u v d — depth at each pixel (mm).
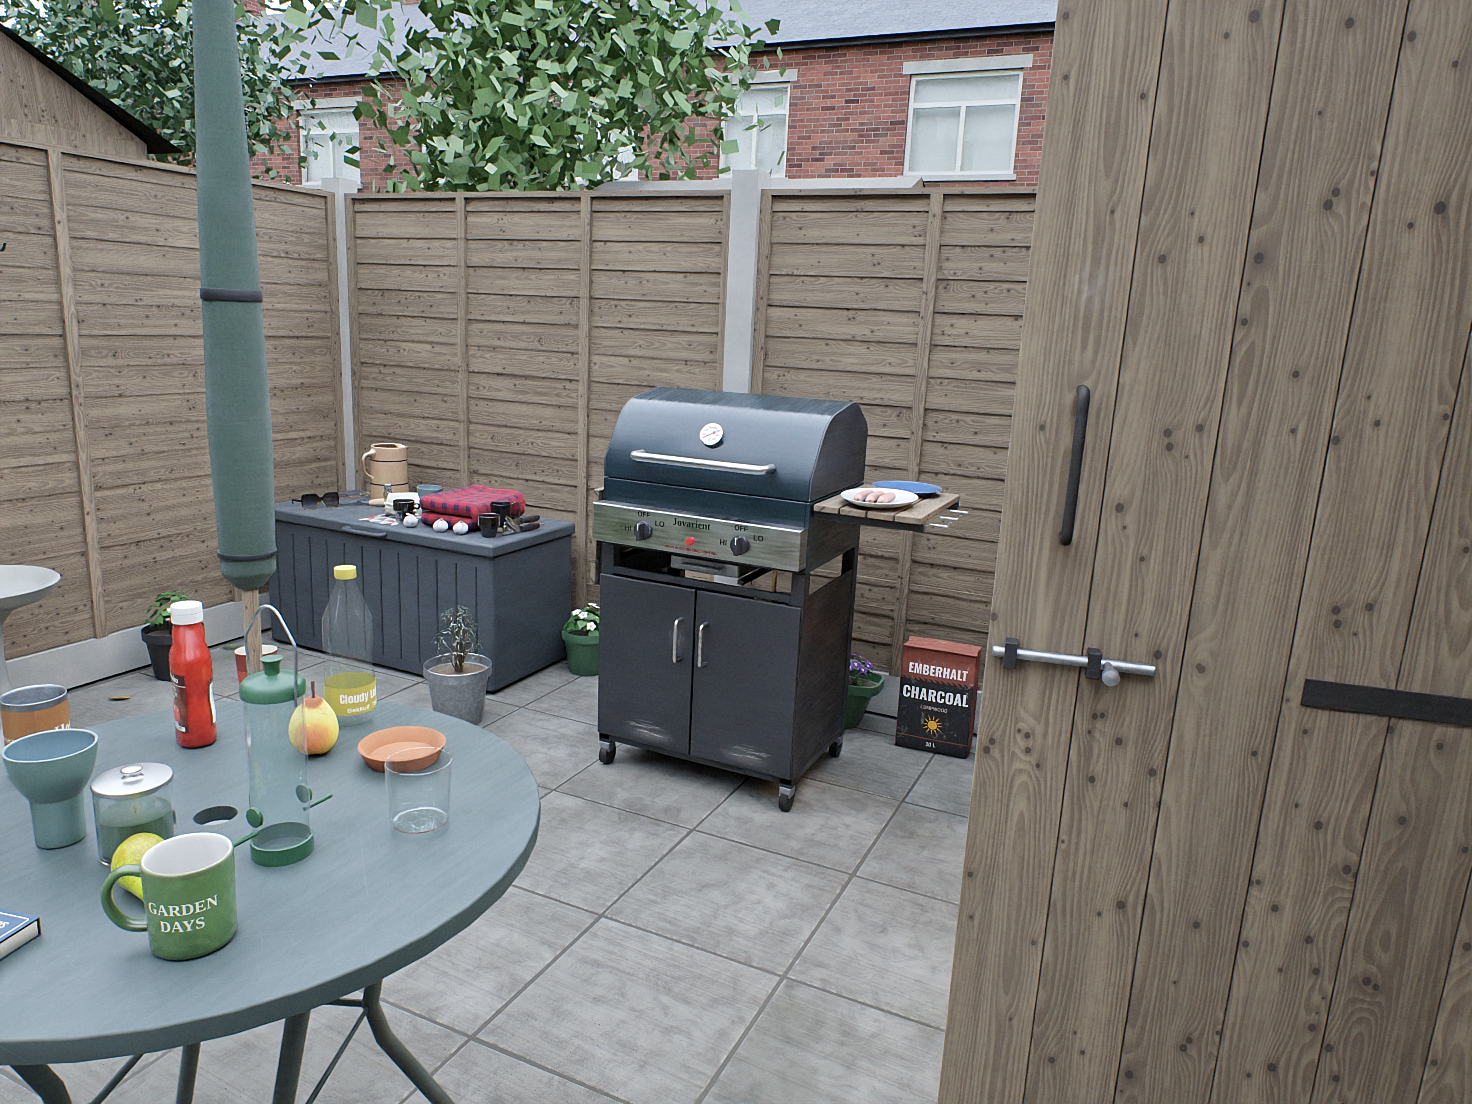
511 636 3619
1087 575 1107
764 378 3559
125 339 3483
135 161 3411
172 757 1396
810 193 3347
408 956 1018
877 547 3494
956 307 3225
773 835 2701
